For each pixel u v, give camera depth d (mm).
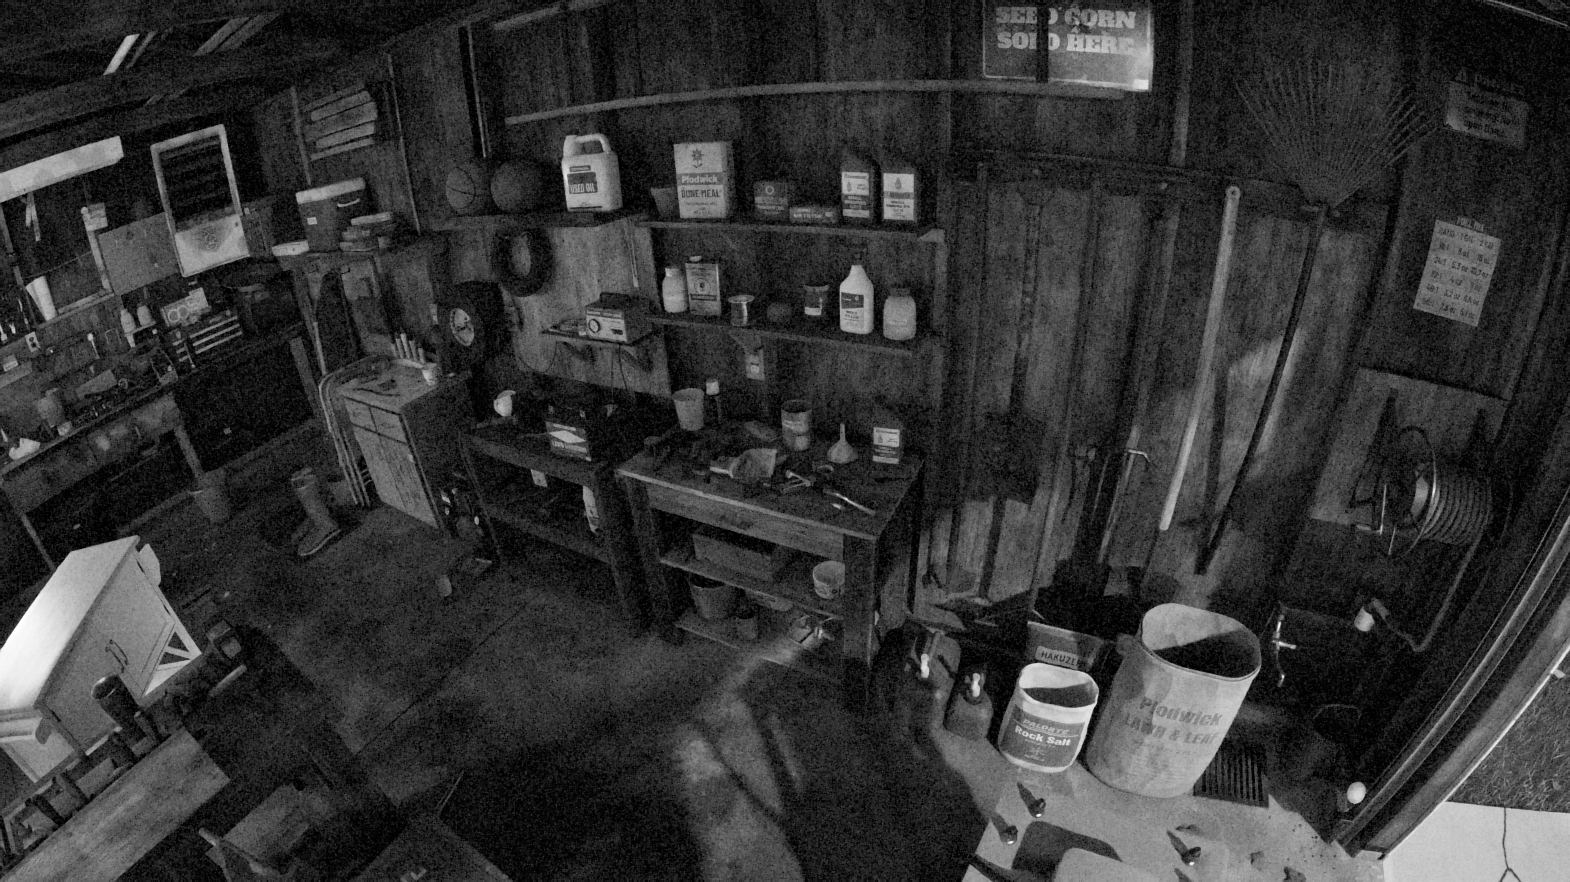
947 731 2057
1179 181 1314
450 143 2430
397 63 2368
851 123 1795
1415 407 1270
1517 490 1125
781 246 2090
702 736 2095
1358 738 1613
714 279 2008
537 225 2024
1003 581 2283
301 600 2680
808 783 1915
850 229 1654
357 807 1283
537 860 1657
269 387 4161
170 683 1160
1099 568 1975
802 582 2119
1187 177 1301
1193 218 1478
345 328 3326
